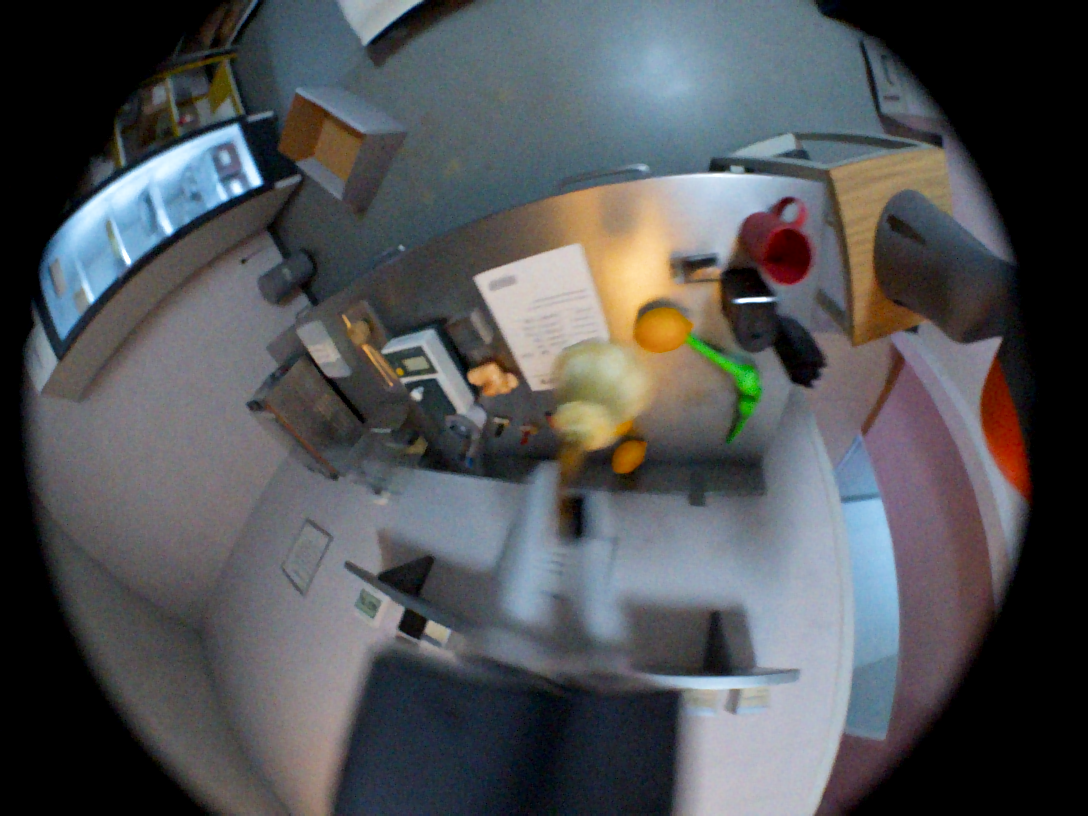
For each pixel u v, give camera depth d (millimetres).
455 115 784
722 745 225
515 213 392
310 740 336
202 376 1043
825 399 1176
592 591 105
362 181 935
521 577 91
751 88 368
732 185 253
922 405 526
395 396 898
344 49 424
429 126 831
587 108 681
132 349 517
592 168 875
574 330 530
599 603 98
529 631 77
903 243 122
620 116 673
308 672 539
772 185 223
